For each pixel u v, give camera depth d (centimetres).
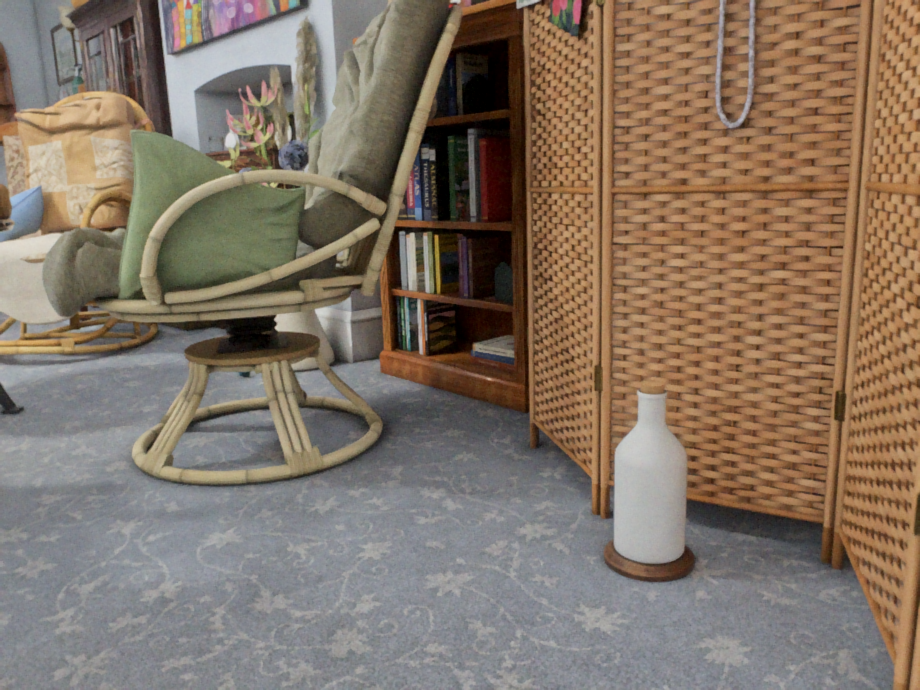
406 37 157.0
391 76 156.8
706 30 123.2
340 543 143.5
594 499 151.2
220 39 325.6
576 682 101.9
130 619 120.4
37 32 619.9
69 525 155.0
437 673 104.8
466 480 171.3
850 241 118.1
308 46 267.0
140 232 157.5
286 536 147.1
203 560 138.7
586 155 143.7
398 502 160.9
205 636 115.2
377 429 199.4
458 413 220.2
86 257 160.8
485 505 158.0
